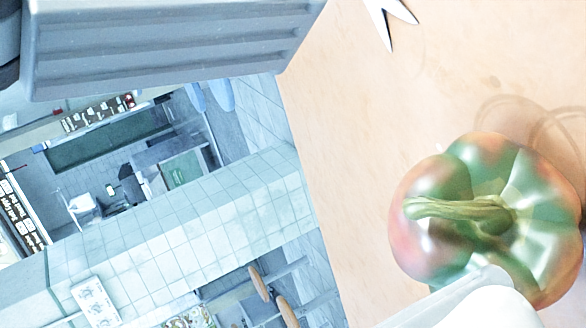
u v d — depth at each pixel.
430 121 0.310
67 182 9.180
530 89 0.228
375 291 0.535
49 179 9.041
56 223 9.343
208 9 0.062
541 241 0.209
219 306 6.770
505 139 0.226
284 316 3.515
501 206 0.213
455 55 0.264
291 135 3.288
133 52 0.061
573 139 0.219
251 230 3.093
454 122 0.289
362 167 0.431
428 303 0.054
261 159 3.306
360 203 0.469
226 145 5.468
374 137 0.387
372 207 0.448
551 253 0.205
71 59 0.058
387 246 0.454
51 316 2.783
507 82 0.239
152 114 9.485
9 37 0.057
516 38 0.223
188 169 6.419
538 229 0.212
